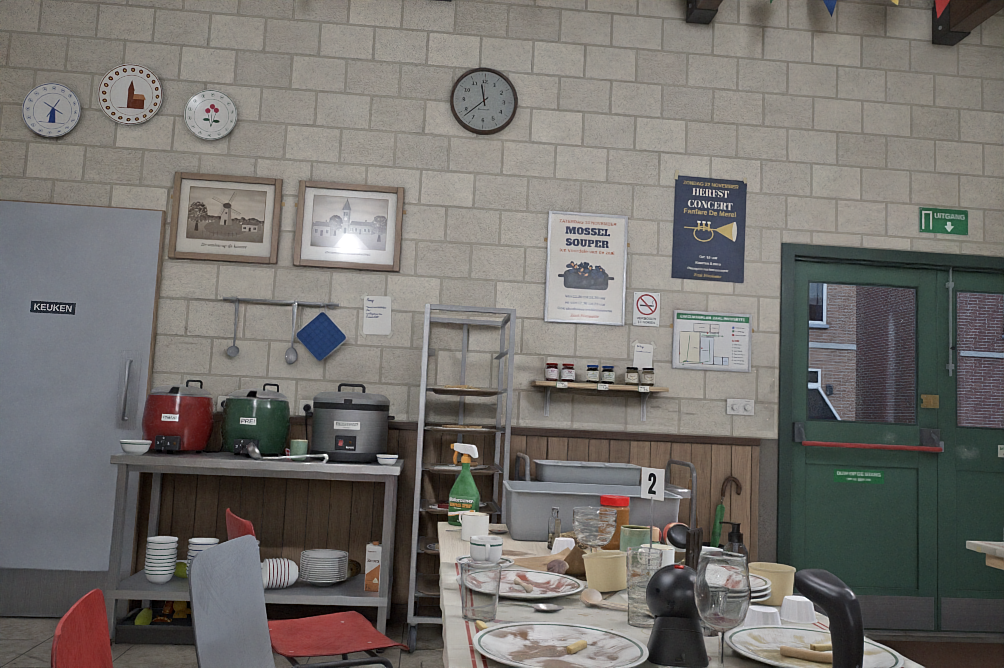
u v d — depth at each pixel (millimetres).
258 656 1898
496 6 4738
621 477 4130
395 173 4601
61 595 4132
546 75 4729
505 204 4638
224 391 4416
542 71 4727
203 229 4473
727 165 4772
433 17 4700
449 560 2092
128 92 4501
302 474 3849
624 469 4131
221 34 4588
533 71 4724
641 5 4814
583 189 4685
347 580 4162
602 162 4709
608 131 4728
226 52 4580
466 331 4493
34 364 4221
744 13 4865
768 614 1494
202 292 4452
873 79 4898
